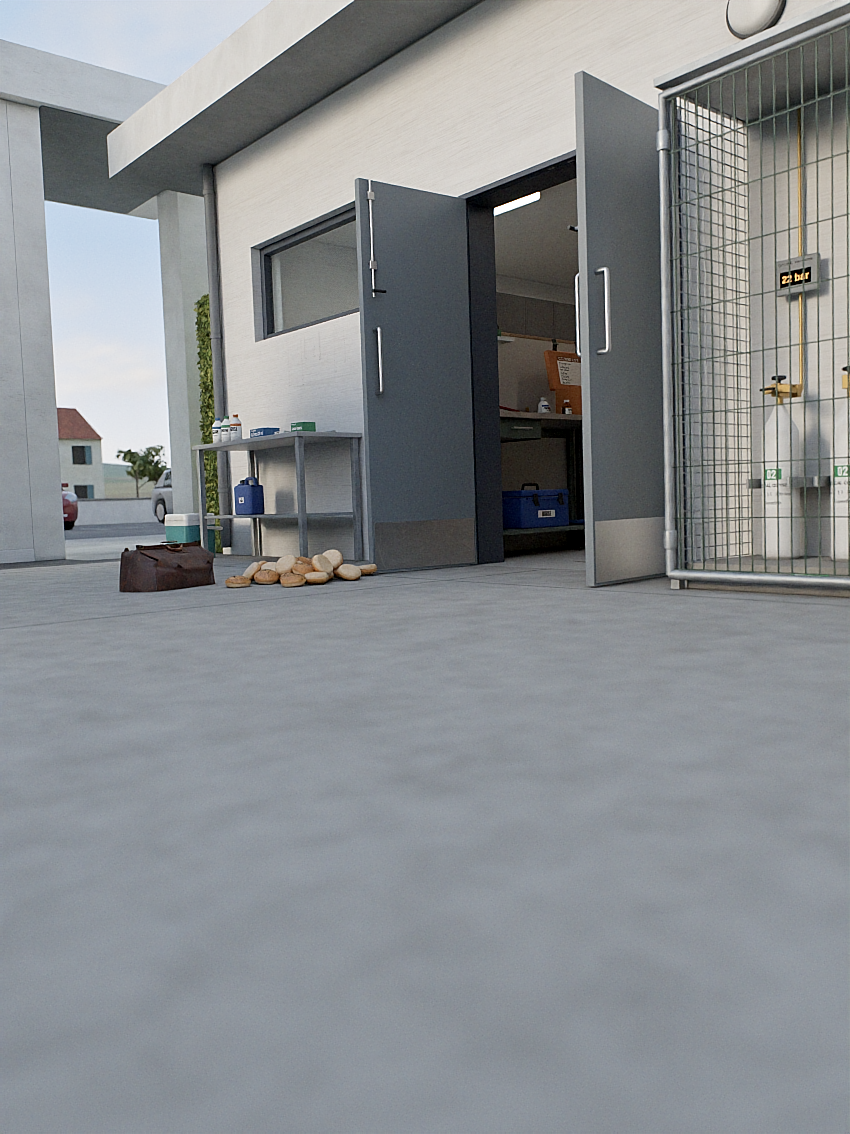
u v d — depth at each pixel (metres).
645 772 1.270
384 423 4.909
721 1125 0.559
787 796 1.151
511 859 0.981
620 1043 0.646
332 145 6.084
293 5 5.360
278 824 1.114
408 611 3.212
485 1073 0.618
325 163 6.156
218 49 6.029
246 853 1.024
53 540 7.592
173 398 9.619
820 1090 0.588
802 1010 0.679
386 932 0.825
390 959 0.776
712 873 0.927
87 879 0.967
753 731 1.465
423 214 5.007
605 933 0.809
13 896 0.931
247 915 0.869
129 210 10.028
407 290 4.964
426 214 5.019
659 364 4.105
